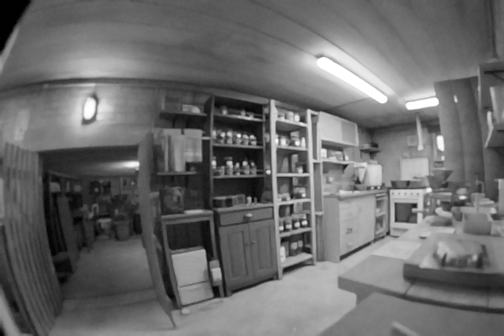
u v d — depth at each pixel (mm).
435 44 1225
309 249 2921
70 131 955
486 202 1015
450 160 1529
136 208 4272
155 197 1639
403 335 210
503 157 1170
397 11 950
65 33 381
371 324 249
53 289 688
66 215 1774
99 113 1171
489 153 1261
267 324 1392
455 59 1359
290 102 2751
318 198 2775
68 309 798
